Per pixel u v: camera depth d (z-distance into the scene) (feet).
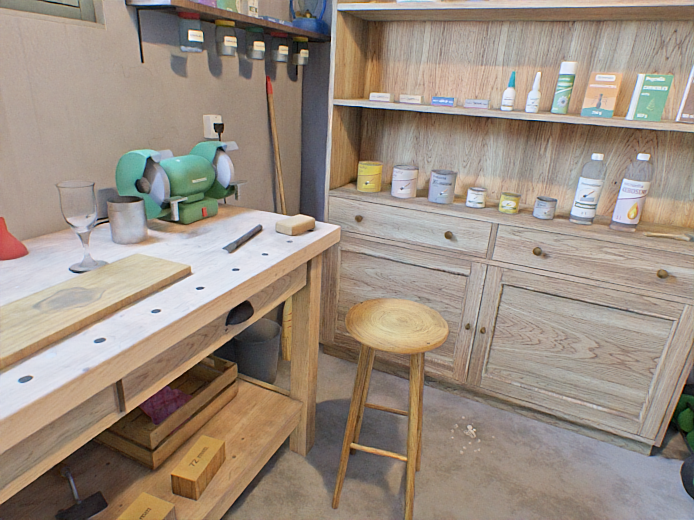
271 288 4.020
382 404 6.501
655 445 5.667
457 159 6.604
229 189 5.017
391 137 6.921
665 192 5.658
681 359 5.239
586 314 5.551
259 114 6.476
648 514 5.036
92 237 3.956
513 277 5.768
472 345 6.317
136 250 3.728
